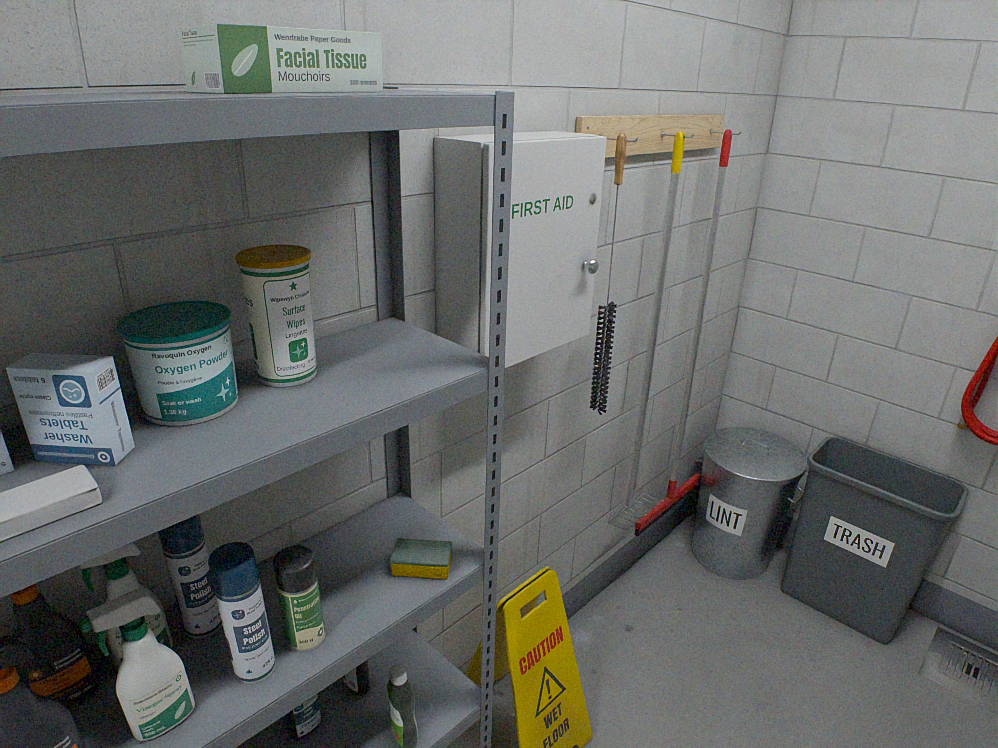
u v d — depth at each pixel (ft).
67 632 2.908
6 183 2.489
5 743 2.363
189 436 2.762
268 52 2.423
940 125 6.279
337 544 4.221
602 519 7.489
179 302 3.031
